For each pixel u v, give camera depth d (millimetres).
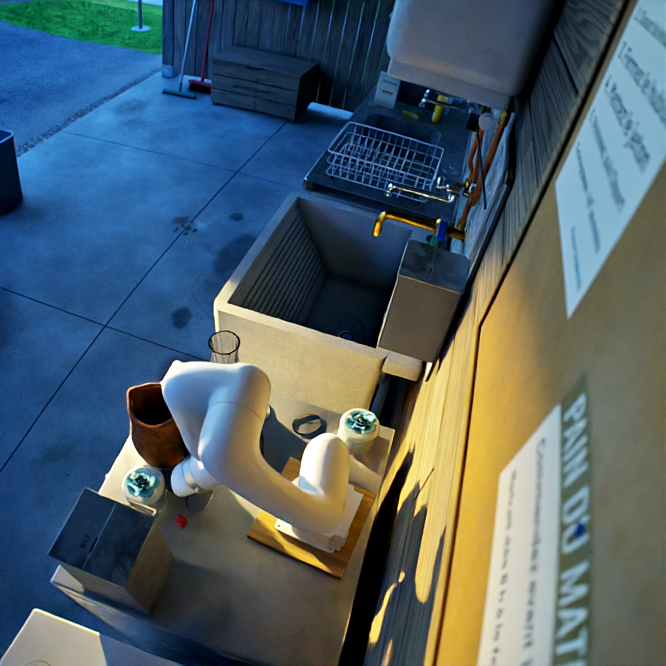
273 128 3938
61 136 3256
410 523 868
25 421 1796
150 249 2661
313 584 923
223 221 2971
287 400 1207
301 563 947
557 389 348
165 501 938
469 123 1279
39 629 721
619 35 402
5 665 677
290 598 893
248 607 859
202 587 861
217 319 1391
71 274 2393
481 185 1121
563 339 366
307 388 1533
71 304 2264
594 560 221
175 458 963
